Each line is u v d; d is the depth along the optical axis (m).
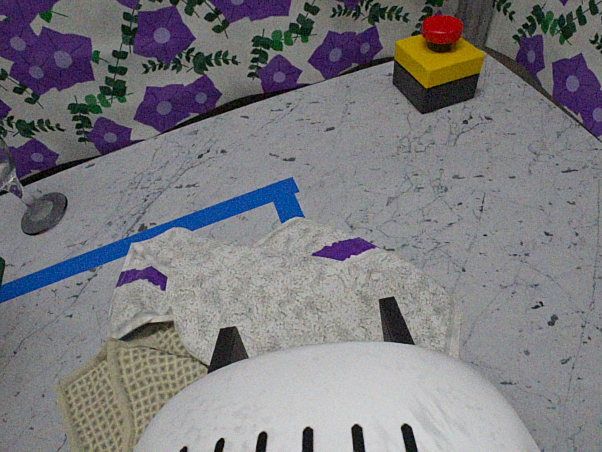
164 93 0.375
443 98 0.352
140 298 0.255
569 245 0.252
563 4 0.303
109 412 0.218
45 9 0.268
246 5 0.336
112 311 0.262
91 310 0.276
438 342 0.218
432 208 0.290
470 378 0.052
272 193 0.324
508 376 0.207
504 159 0.311
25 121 0.346
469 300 0.240
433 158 0.323
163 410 0.057
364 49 0.419
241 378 0.053
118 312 0.248
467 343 0.223
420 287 0.225
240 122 0.394
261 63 0.390
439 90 0.341
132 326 0.237
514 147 0.318
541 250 0.253
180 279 0.239
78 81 0.325
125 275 0.286
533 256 0.251
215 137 0.385
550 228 0.263
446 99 0.354
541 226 0.265
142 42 0.327
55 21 0.278
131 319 0.237
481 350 0.219
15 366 0.254
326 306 0.218
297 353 0.056
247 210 0.316
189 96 0.392
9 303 0.291
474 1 0.365
